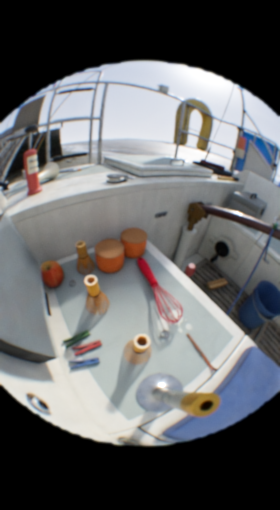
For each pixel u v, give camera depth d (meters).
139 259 0.502
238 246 0.876
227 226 0.901
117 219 0.536
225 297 0.861
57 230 0.416
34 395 0.088
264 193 0.914
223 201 0.955
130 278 0.457
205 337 0.332
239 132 0.880
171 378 0.251
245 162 0.998
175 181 0.580
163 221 0.700
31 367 0.145
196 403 0.079
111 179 0.470
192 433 0.092
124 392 0.221
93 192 0.415
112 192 0.454
